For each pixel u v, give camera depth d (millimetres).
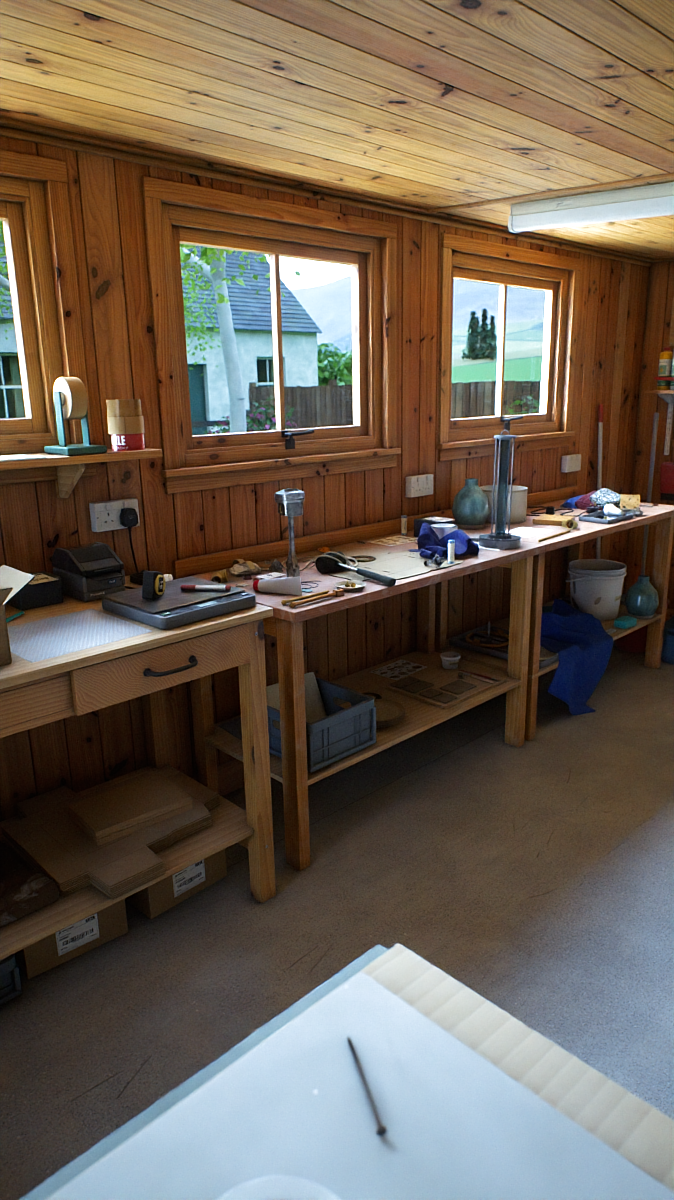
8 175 2033
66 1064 1752
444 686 3071
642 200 2585
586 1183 590
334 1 1285
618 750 3206
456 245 3268
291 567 2509
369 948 2099
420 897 2306
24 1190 1474
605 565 4105
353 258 2967
